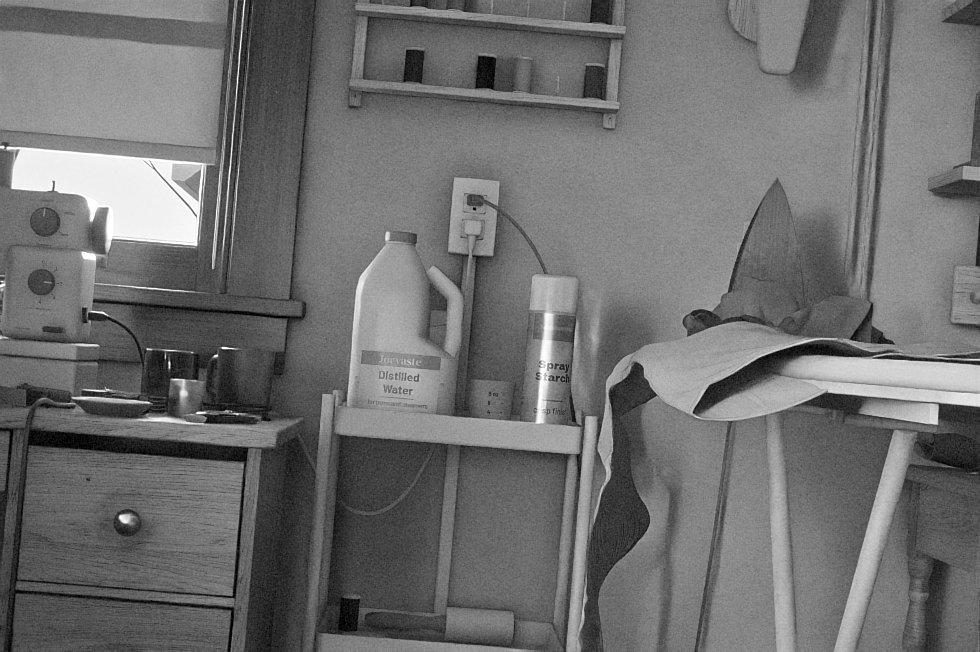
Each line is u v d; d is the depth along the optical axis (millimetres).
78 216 2670
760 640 3020
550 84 3020
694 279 3023
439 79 3015
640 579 3015
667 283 3022
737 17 3013
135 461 2475
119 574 2473
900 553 3028
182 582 2475
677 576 3017
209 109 3016
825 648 3022
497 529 3010
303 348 3004
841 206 3031
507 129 3017
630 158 3023
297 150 2989
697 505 3019
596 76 2968
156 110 3013
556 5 3022
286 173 2988
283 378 3003
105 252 2714
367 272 2726
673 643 3016
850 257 3031
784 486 2496
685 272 3023
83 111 3010
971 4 2850
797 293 2823
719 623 3018
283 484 2921
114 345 2978
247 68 2988
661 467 3018
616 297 3019
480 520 3009
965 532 2684
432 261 3012
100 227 2690
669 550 3017
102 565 2473
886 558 3027
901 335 3032
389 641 2673
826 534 3025
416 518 3006
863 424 2010
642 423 3018
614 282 3020
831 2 3035
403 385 2692
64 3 3012
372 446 3005
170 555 2475
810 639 3022
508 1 3020
